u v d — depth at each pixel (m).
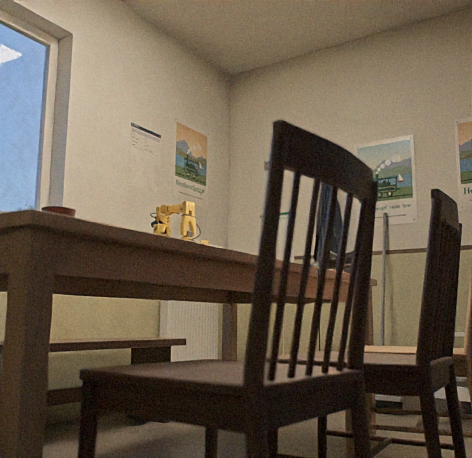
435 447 1.243
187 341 3.706
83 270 1.127
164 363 1.238
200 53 4.243
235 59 4.335
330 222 1.011
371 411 2.227
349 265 2.384
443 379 1.488
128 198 3.475
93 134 3.267
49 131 3.151
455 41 3.600
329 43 4.070
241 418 0.849
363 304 1.140
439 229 1.314
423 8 3.603
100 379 1.034
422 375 1.275
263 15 3.706
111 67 3.439
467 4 3.552
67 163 3.085
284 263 0.905
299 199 4.084
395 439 1.645
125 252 1.233
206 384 0.888
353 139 3.908
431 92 3.641
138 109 3.621
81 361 3.058
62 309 2.977
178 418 0.927
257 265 0.862
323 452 1.749
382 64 3.863
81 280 2.074
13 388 0.970
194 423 0.904
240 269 1.632
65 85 3.169
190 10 3.655
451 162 3.507
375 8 3.609
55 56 3.230
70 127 3.123
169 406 0.943
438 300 1.406
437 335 1.455
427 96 3.653
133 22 3.646
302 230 4.034
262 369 0.845
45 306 1.018
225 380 0.901
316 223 3.883
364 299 1.142
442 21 3.666
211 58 4.323
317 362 1.398
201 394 0.903
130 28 3.617
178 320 3.645
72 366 3.003
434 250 1.306
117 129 3.441
